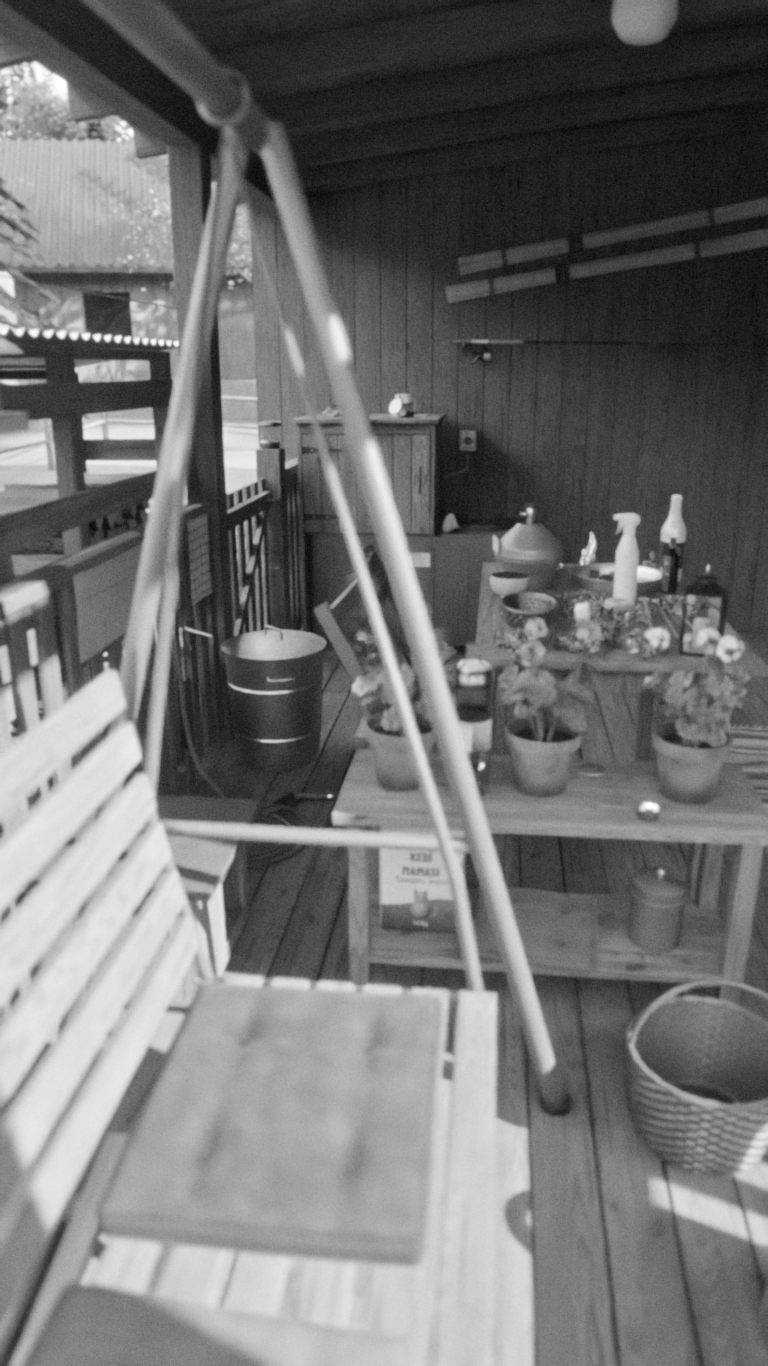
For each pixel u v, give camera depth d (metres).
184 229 3.125
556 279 4.715
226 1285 1.476
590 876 2.688
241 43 2.899
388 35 2.869
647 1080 1.655
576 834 1.889
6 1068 0.986
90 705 1.306
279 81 2.960
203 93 1.057
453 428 5.040
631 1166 1.686
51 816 1.160
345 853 2.828
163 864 1.456
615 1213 1.588
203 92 1.054
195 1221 1.038
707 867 2.197
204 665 3.379
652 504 5.034
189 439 1.288
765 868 2.718
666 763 1.963
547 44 3.235
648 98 3.853
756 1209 1.586
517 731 2.076
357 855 1.984
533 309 4.800
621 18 2.324
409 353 4.946
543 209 4.646
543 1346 1.358
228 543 3.563
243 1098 1.208
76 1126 1.096
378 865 2.304
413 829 2.068
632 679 2.295
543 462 5.037
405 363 4.965
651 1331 1.376
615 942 2.102
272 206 4.218
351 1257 1.017
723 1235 1.538
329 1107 1.196
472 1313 0.969
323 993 1.425
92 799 1.270
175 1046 1.312
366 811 1.951
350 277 4.862
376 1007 1.396
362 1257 1.016
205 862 2.065
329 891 2.620
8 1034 1.000
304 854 2.823
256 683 3.293
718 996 2.000
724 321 4.702
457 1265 1.026
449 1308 0.975
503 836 2.458
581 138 4.455
